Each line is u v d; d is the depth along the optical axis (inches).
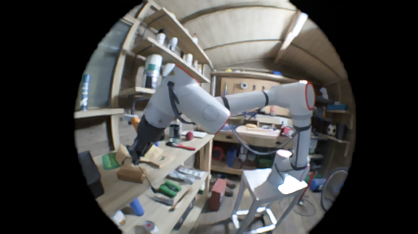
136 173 10.06
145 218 13.57
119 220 7.71
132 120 9.01
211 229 26.74
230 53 59.06
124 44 12.18
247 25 31.51
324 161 46.77
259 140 54.44
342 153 27.77
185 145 26.48
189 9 20.22
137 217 12.68
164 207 19.35
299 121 13.25
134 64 18.78
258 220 29.90
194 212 32.25
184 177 31.59
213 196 36.31
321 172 46.60
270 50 52.58
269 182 22.42
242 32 37.22
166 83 7.73
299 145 14.40
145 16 13.45
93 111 8.09
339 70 23.17
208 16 24.60
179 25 19.36
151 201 19.89
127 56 15.63
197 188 29.94
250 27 32.75
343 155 26.27
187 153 21.78
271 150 75.28
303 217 22.12
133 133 22.93
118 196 5.99
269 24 28.09
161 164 14.71
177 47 34.03
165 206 19.81
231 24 31.47
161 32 17.47
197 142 29.91
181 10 19.80
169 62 25.85
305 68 51.64
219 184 40.27
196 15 24.22
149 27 17.44
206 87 73.82
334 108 33.85
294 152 16.06
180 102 8.44
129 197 6.77
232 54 60.51
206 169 40.88
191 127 58.68
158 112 8.04
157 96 7.83
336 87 34.77
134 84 20.83
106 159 11.07
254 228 25.81
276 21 24.65
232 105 14.02
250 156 68.83
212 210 37.65
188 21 25.72
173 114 9.17
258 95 15.31
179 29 21.30
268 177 23.52
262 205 39.04
